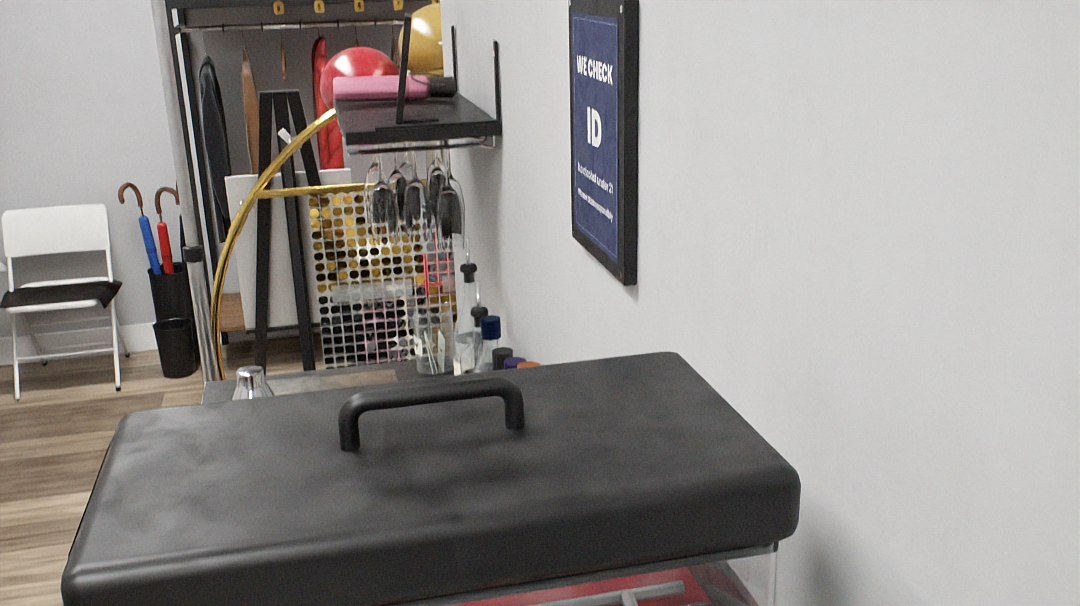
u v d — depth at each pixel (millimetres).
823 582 740
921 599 616
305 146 3245
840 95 650
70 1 4518
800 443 755
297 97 3175
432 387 597
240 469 576
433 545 518
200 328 2518
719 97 838
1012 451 519
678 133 937
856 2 621
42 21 4517
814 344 718
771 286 777
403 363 2371
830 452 710
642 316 1097
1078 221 459
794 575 787
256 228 3343
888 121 600
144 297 5000
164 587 490
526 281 1689
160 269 4887
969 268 539
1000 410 525
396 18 4865
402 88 1726
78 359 4981
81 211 4663
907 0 569
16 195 4717
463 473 564
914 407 602
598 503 537
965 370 551
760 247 789
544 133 1458
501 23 1681
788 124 723
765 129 760
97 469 3876
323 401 662
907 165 585
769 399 800
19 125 4627
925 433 594
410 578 520
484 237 2062
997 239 514
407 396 592
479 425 622
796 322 742
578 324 1375
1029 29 477
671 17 926
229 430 624
